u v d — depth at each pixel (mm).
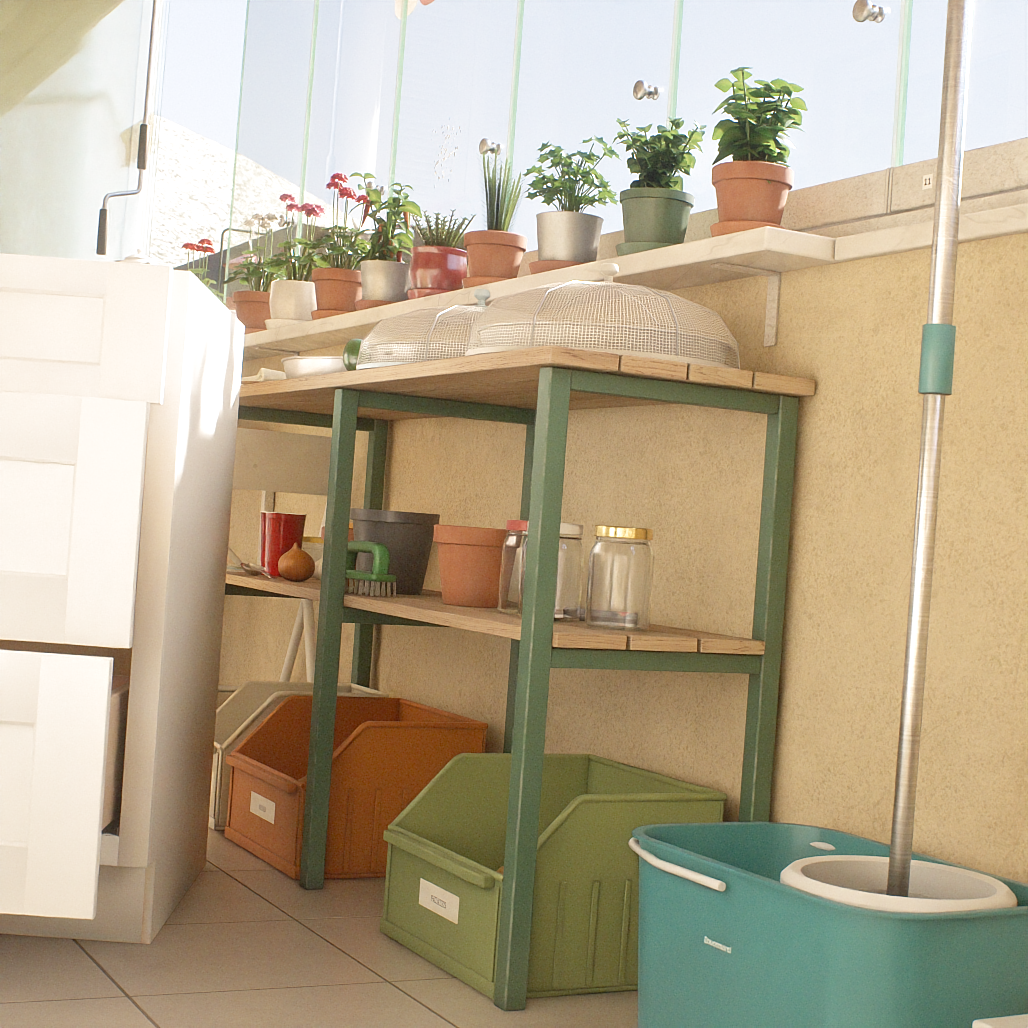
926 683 2004
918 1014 1590
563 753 2539
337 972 2181
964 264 1996
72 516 1986
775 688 2229
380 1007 2037
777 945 1683
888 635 2070
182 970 2134
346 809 2754
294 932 2375
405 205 3359
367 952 2294
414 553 2830
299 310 3792
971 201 2065
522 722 2066
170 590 2216
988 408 1944
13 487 1991
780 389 2197
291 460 3453
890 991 1584
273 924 2412
